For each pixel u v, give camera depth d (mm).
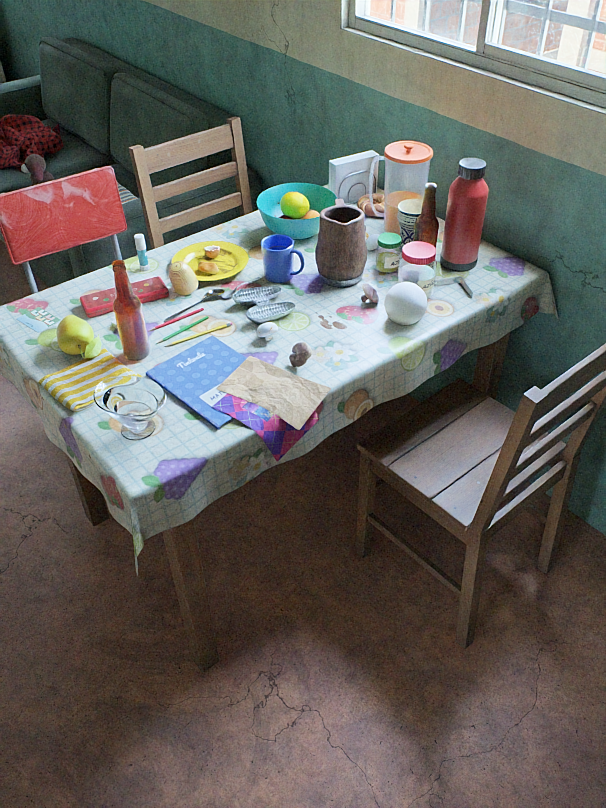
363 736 1737
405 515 2240
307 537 2180
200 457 1377
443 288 1800
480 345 1815
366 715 1775
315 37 2230
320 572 2087
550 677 1842
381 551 2139
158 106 2767
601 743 1719
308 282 1828
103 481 1395
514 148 1832
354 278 1795
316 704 1797
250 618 1979
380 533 2189
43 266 2941
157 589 2051
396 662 1878
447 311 1726
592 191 1712
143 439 1415
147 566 2110
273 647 1914
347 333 1665
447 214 1791
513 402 2234
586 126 1651
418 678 1844
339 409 1574
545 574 2073
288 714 1780
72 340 1570
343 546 2154
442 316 1711
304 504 2277
